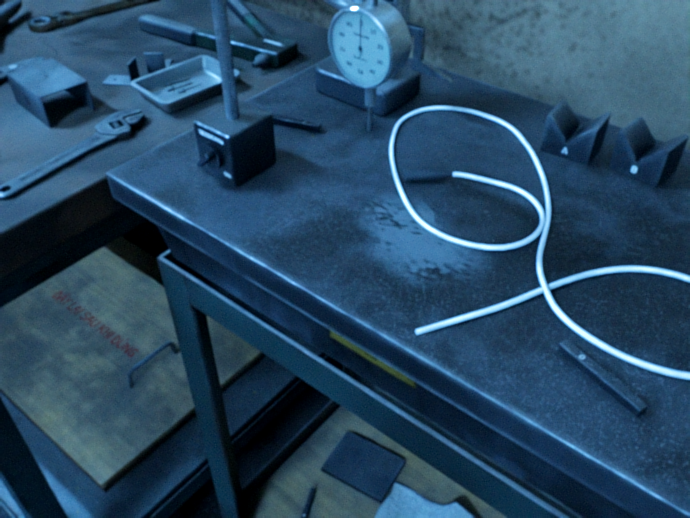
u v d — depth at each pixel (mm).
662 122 787
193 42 961
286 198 622
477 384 460
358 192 629
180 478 1168
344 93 748
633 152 633
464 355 479
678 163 645
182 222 605
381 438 1220
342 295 526
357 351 565
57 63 839
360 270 547
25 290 904
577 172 652
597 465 417
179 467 1184
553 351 482
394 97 729
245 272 578
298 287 535
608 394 453
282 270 548
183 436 1232
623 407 445
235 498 1021
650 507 406
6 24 1034
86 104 837
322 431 1232
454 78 803
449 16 896
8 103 844
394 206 611
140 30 1014
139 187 637
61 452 1208
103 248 1593
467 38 896
